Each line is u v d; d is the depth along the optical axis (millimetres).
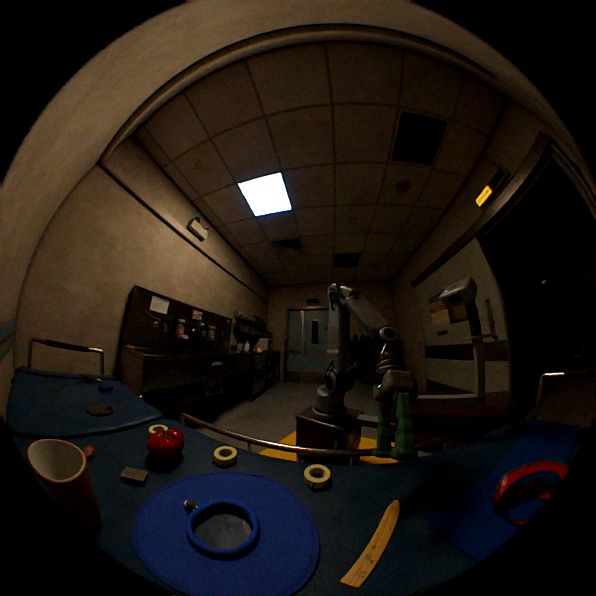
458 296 260
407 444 117
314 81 501
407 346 2984
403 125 780
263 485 169
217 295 2303
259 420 1609
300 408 2075
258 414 1778
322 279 4148
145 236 1071
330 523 91
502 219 673
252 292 3555
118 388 364
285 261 3277
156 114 478
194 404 1554
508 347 675
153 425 246
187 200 1543
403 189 1392
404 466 187
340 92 569
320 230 2304
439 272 1822
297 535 70
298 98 646
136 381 678
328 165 1269
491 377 813
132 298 950
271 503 129
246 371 2164
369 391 2739
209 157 1092
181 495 97
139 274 1051
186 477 144
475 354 238
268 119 817
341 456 282
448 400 250
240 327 2654
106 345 697
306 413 449
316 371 3768
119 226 781
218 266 2326
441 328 1804
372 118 737
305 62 348
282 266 3497
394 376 198
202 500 104
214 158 1116
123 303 891
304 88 562
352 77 429
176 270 1515
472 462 105
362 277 3914
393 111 623
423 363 2295
